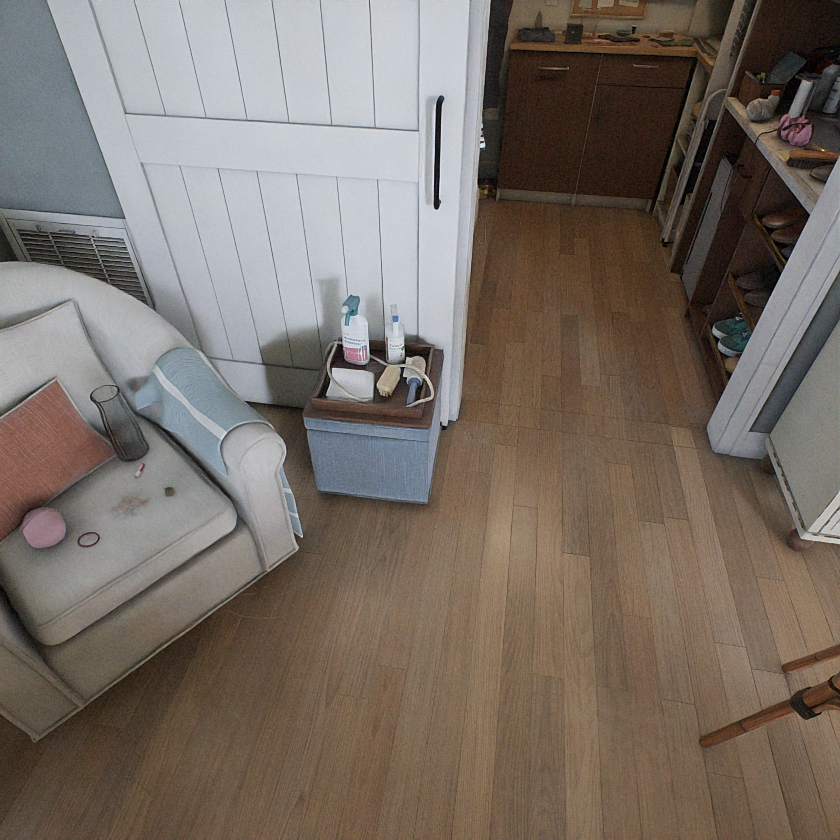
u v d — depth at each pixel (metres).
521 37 3.175
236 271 1.885
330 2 1.330
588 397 2.333
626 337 2.647
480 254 3.244
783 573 1.735
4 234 2.010
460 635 1.586
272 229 1.757
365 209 1.660
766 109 2.193
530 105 3.363
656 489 1.976
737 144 2.624
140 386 1.576
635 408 2.285
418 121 1.472
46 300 1.442
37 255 2.051
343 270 1.812
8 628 1.151
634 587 1.698
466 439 2.152
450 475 2.019
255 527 1.476
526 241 3.366
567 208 3.718
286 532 1.596
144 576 1.296
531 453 2.100
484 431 2.184
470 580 1.713
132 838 1.244
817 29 2.299
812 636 1.589
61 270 1.472
